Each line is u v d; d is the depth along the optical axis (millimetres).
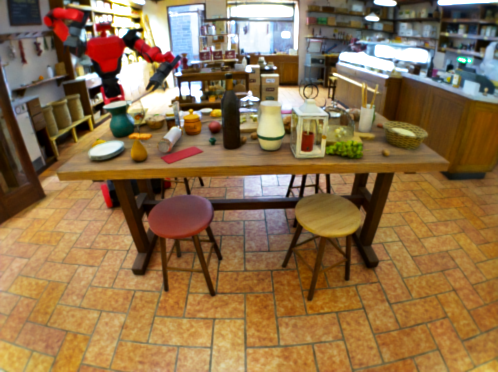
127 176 922
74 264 1411
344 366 908
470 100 1806
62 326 1026
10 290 1156
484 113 1836
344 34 6167
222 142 1105
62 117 3103
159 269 1422
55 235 1636
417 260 1396
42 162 2551
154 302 1220
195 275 1391
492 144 1998
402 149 1031
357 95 3908
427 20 4586
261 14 6296
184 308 1199
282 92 5913
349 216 1115
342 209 1166
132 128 1244
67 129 3137
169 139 1013
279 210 1920
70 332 1006
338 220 1096
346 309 1164
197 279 1366
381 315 1107
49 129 2829
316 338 1040
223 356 980
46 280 1272
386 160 933
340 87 4636
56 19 1248
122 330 1061
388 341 980
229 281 1355
